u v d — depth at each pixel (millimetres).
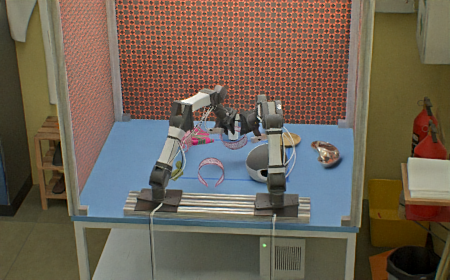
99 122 4584
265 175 4278
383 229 5044
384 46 5109
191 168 4457
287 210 4002
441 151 4122
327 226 3967
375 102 5274
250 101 4850
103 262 4620
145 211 4026
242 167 4457
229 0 4600
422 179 3834
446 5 4448
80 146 4220
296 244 4380
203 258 4637
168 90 4870
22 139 5567
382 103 5272
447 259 3974
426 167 3877
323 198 4179
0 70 5144
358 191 3870
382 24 5051
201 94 4210
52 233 5295
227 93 4842
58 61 3742
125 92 4902
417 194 3733
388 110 5288
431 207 4228
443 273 4006
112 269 4564
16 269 4976
